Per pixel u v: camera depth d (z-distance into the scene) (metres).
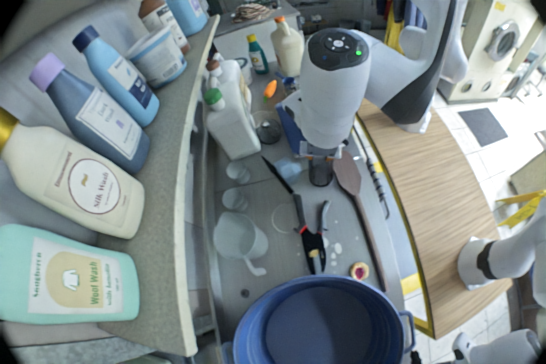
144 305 0.177
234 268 0.559
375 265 0.469
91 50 0.160
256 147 0.685
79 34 0.127
